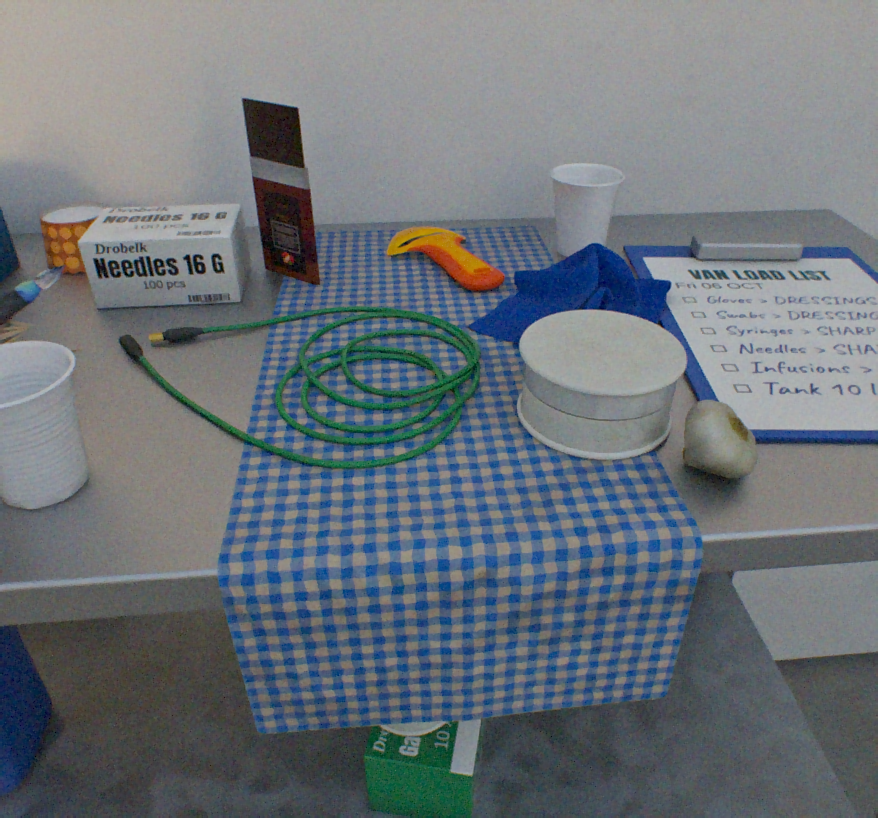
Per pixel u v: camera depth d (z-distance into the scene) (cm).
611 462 44.8
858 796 111.5
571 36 71.7
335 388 51.6
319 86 71.9
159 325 59.4
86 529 39.9
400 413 49.1
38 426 38.3
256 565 37.6
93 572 37.3
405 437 46.4
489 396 50.8
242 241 65.2
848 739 119.1
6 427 37.3
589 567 39.1
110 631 96.8
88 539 39.2
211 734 84.8
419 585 38.6
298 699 42.9
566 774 81.2
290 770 81.3
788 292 64.2
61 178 74.2
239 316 60.8
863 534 40.7
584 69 73.5
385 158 76.3
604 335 47.5
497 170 78.2
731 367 53.6
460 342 57.2
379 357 54.7
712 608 100.6
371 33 69.8
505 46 71.6
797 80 76.2
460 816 75.3
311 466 44.4
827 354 55.2
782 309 61.4
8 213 75.5
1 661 75.5
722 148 79.3
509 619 40.5
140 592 37.6
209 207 65.1
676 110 76.6
